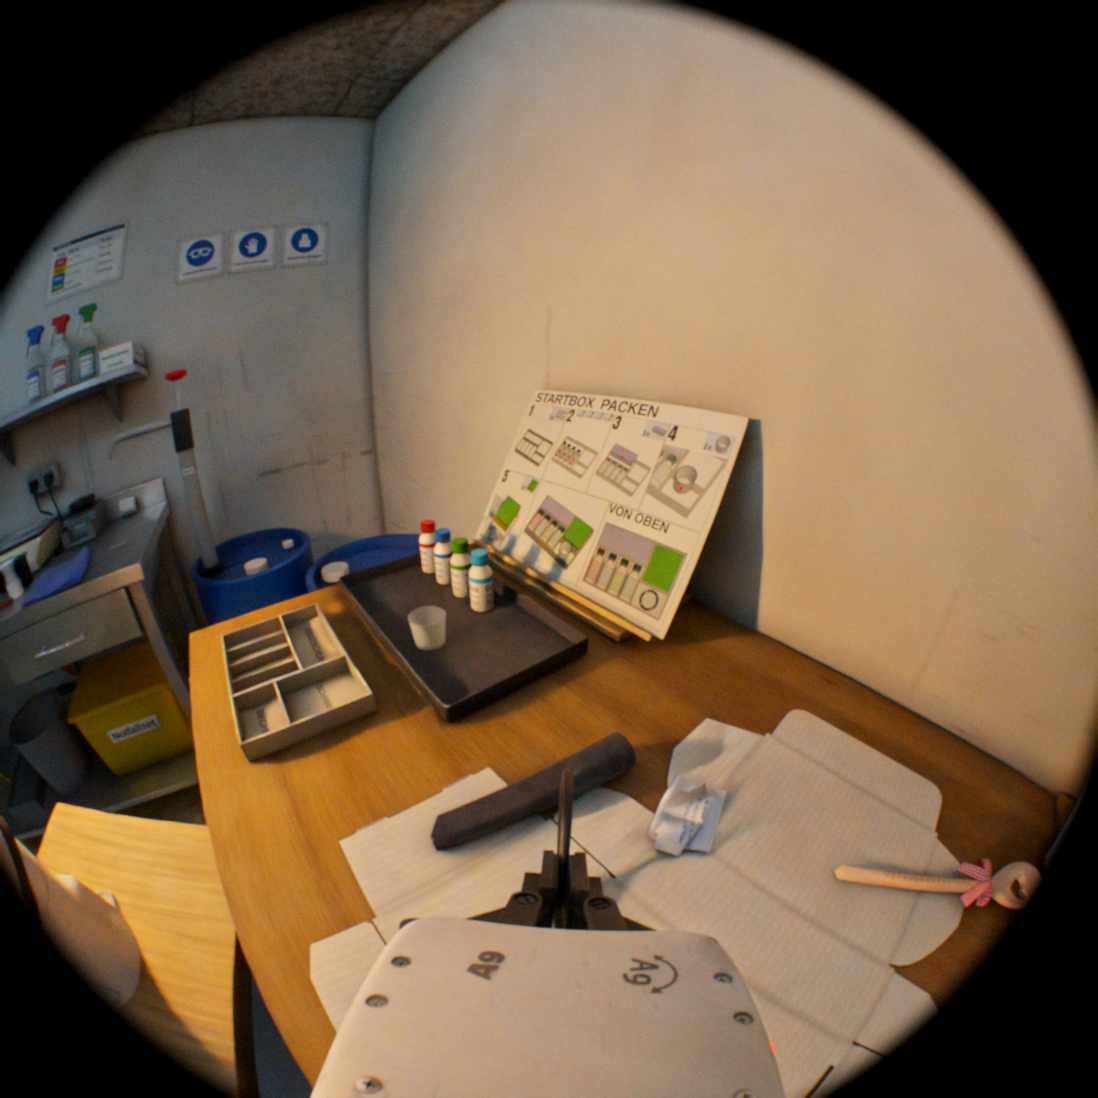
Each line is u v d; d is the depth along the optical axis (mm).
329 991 177
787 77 190
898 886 199
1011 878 136
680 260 476
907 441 337
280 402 1282
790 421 451
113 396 823
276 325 1154
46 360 625
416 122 766
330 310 1249
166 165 568
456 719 431
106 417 878
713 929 223
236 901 225
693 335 513
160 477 1089
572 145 498
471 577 594
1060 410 155
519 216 661
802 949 188
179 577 1191
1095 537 146
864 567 424
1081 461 147
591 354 666
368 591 668
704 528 504
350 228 1137
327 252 1133
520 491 748
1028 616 243
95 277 627
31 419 653
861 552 423
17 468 670
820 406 412
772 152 290
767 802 319
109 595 647
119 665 947
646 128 391
